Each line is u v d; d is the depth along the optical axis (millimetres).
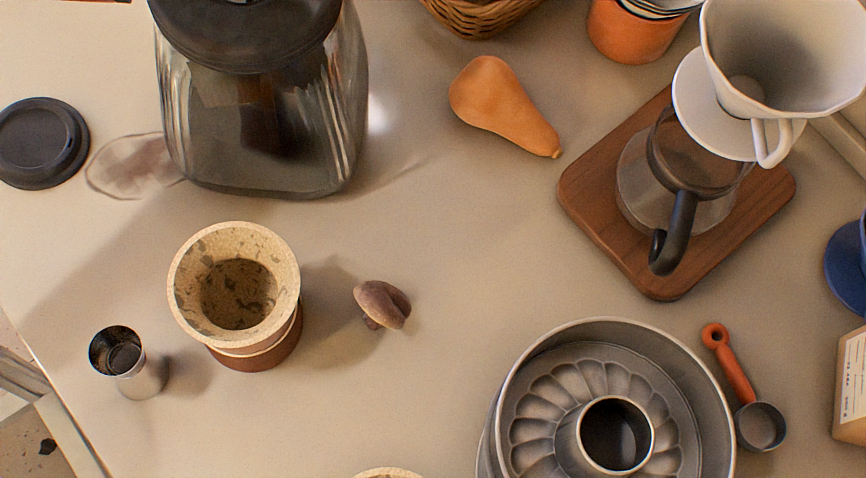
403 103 917
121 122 891
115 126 889
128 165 876
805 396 845
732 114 688
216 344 699
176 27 658
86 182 869
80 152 870
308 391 818
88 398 804
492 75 857
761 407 830
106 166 875
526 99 878
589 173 883
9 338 1713
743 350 856
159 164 878
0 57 905
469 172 897
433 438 811
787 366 853
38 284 834
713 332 860
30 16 922
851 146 907
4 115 866
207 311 794
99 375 811
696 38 963
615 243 861
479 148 906
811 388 848
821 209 908
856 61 635
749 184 889
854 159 914
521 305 856
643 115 907
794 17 665
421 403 821
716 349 844
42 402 1544
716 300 870
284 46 661
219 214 867
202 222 863
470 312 851
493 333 846
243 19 663
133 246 851
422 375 829
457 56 938
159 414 803
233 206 870
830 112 606
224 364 811
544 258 873
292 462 797
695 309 866
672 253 763
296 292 715
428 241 871
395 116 912
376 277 856
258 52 658
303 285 849
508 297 858
